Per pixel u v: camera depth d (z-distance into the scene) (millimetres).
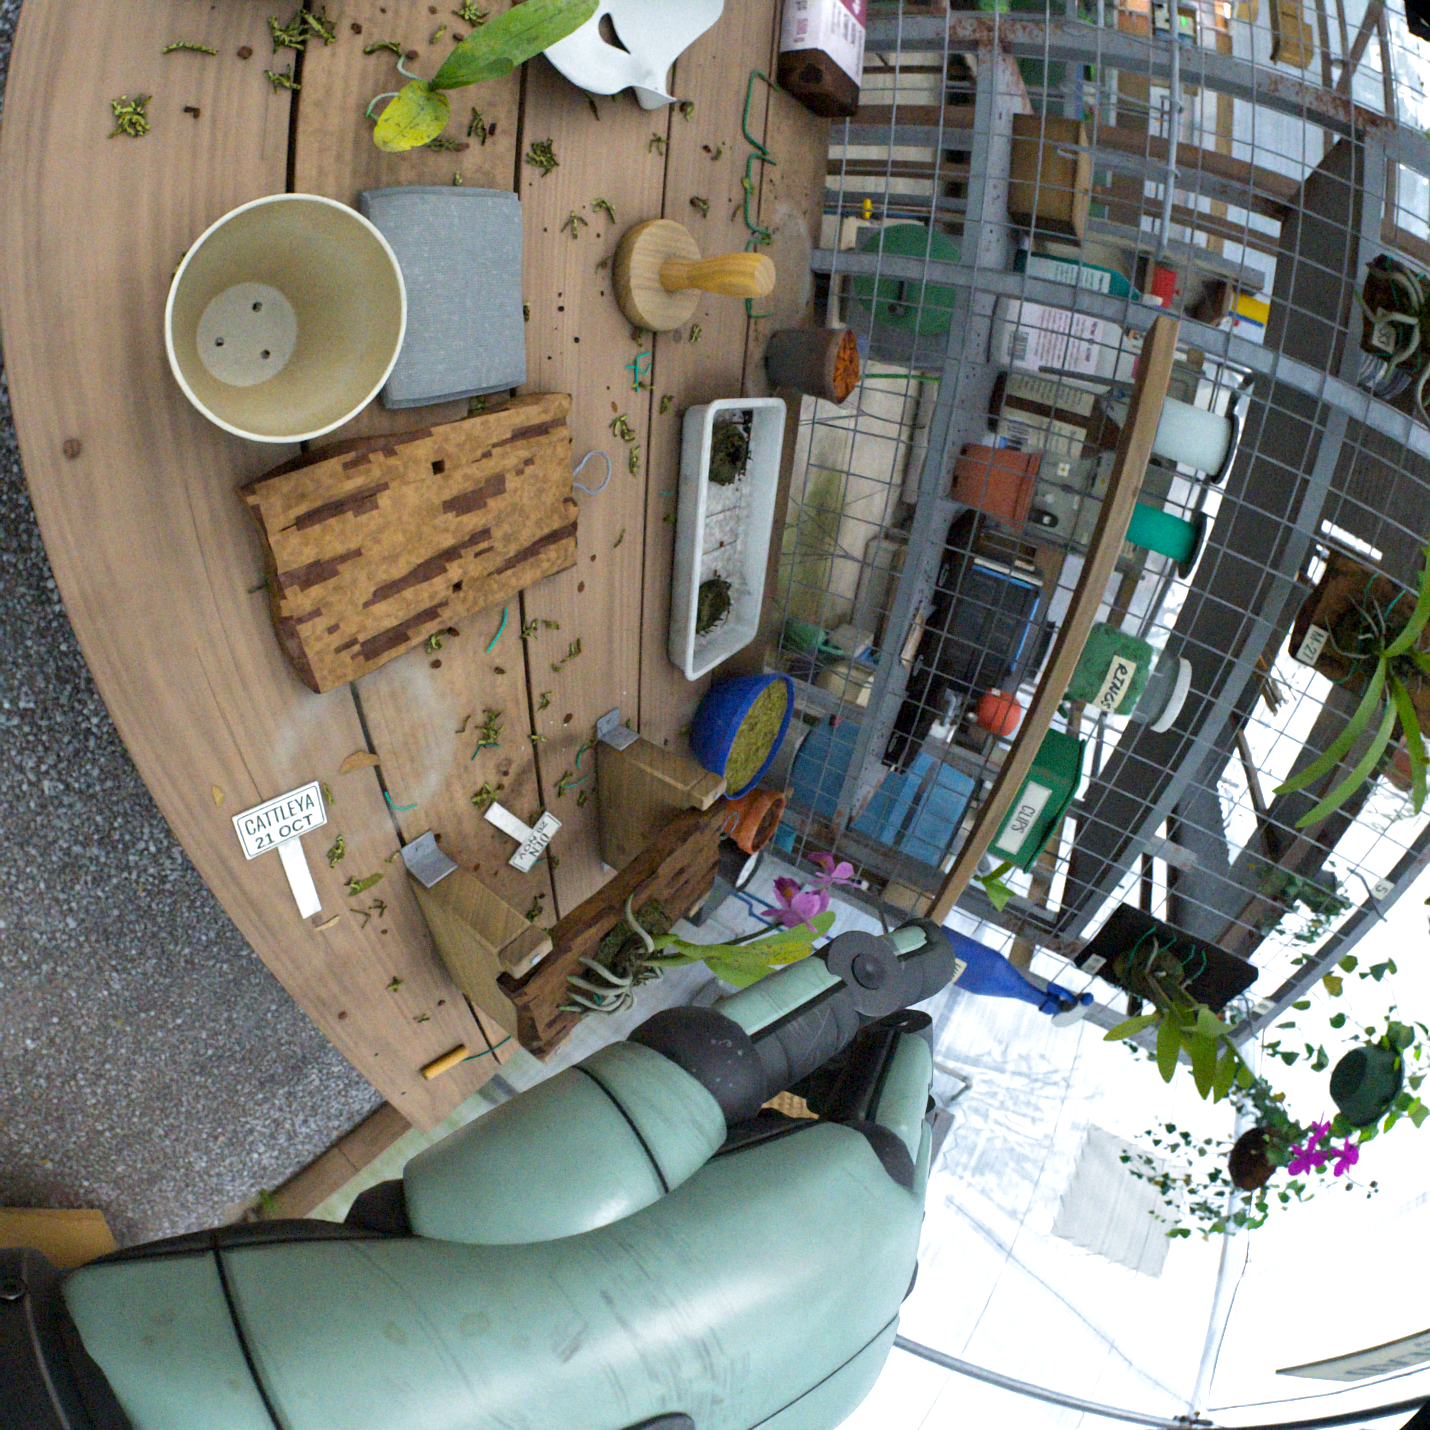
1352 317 259
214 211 148
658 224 334
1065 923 787
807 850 3142
